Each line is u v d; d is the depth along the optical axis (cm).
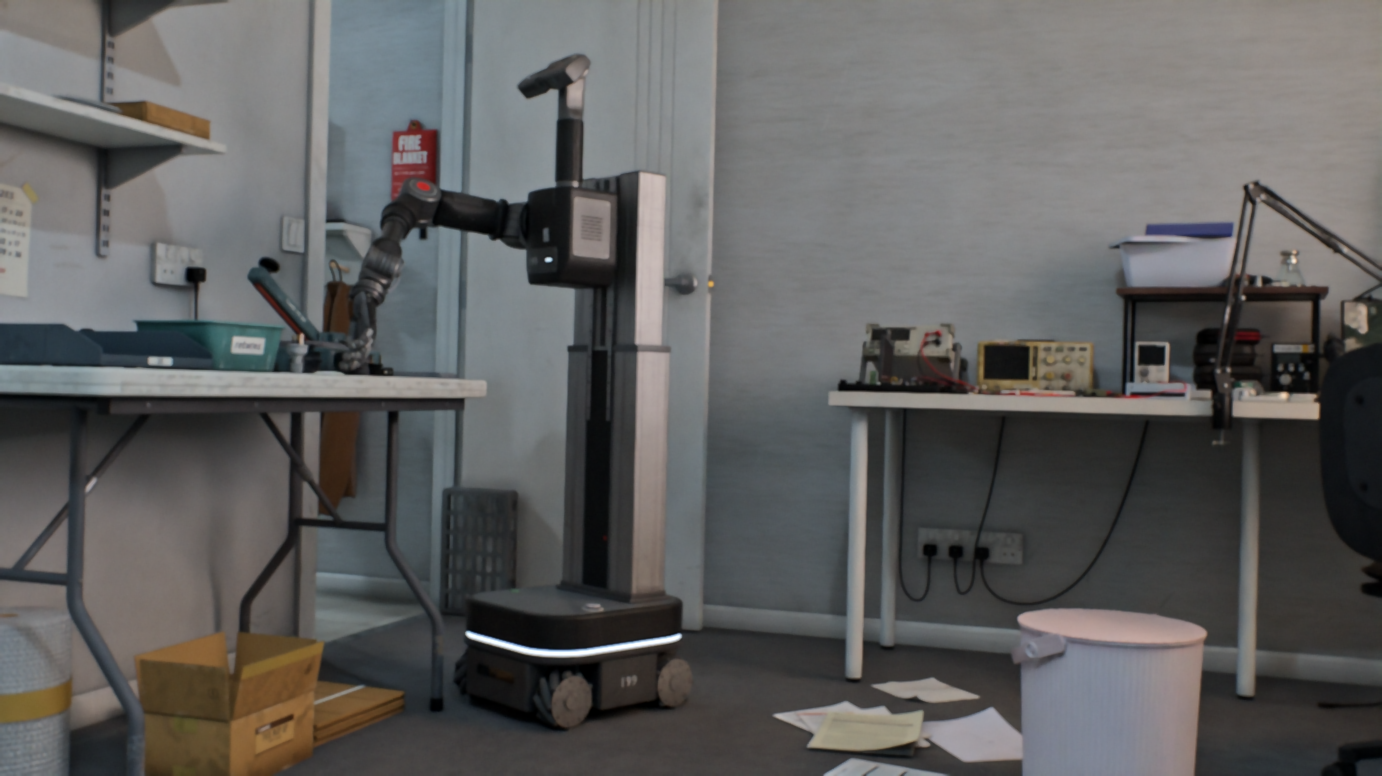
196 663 248.4
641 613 286.9
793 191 394.6
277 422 328.8
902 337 351.6
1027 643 221.6
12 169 250.3
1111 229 363.8
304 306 337.0
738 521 399.3
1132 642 212.1
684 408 391.9
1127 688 212.9
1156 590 358.8
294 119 332.4
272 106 324.0
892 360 349.1
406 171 435.8
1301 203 347.7
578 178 293.7
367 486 443.5
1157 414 326.8
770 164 397.1
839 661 354.0
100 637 205.6
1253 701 318.3
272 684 236.8
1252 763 263.3
